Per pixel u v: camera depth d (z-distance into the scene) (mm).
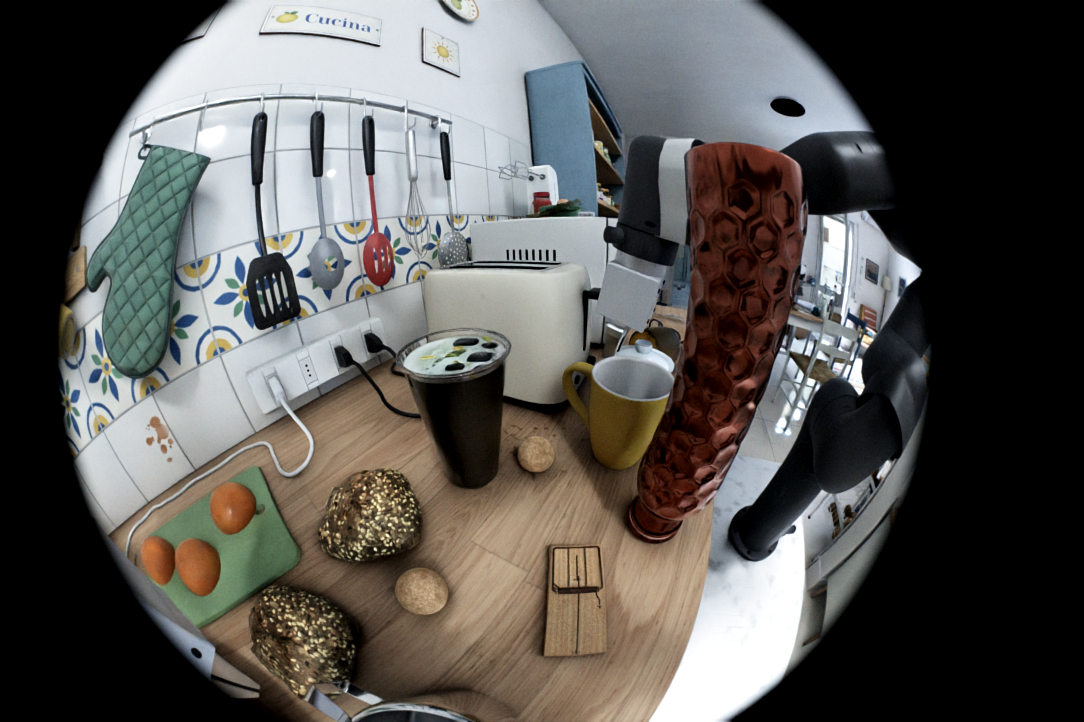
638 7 469
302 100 242
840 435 90
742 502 310
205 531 129
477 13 405
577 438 316
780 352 1599
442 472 281
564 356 334
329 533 172
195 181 136
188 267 191
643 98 1781
